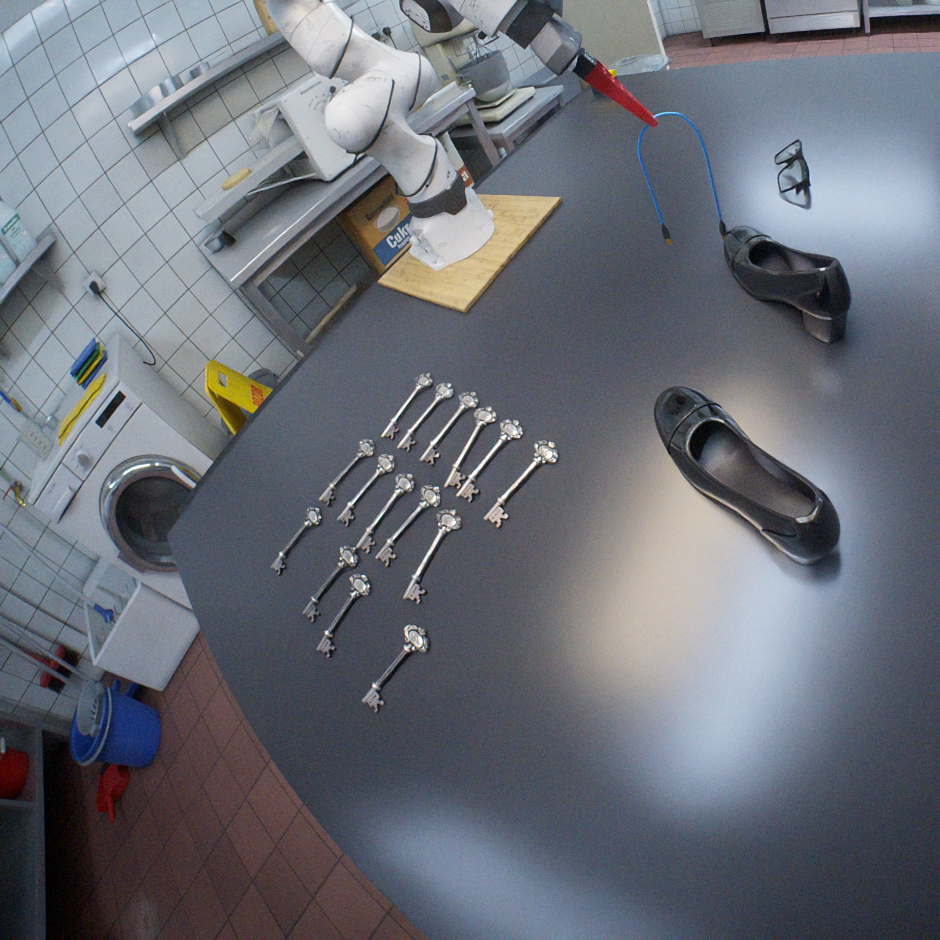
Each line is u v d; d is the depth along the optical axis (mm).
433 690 270
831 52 3298
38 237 716
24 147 647
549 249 818
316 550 407
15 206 621
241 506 469
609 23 3005
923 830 102
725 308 596
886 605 272
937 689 200
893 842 102
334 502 467
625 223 819
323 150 1455
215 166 1424
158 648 555
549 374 581
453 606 346
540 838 147
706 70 1363
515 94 2478
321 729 213
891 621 260
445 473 484
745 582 324
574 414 520
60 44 734
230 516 453
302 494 482
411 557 396
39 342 683
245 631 299
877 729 191
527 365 603
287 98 1311
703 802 172
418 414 571
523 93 2445
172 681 522
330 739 205
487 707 257
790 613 291
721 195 808
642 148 1043
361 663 289
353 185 1500
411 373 643
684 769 199
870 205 675
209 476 523
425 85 764
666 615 315
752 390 485
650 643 296
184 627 698
